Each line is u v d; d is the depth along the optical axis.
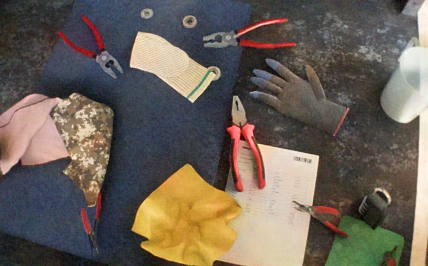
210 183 0.805
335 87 0.885
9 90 0.887
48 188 0.801
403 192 0.799
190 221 0.772
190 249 0.739
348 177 0.812
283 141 0.840
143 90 0.879
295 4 0.967
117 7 0.961
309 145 0.837
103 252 0.756
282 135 0.845
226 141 0.841
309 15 0.955
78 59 0.909
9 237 0.768
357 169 0.818
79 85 0.885
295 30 0.939
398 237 0.761
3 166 0.799
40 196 0.794
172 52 0.903
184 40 0.924
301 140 0.841
